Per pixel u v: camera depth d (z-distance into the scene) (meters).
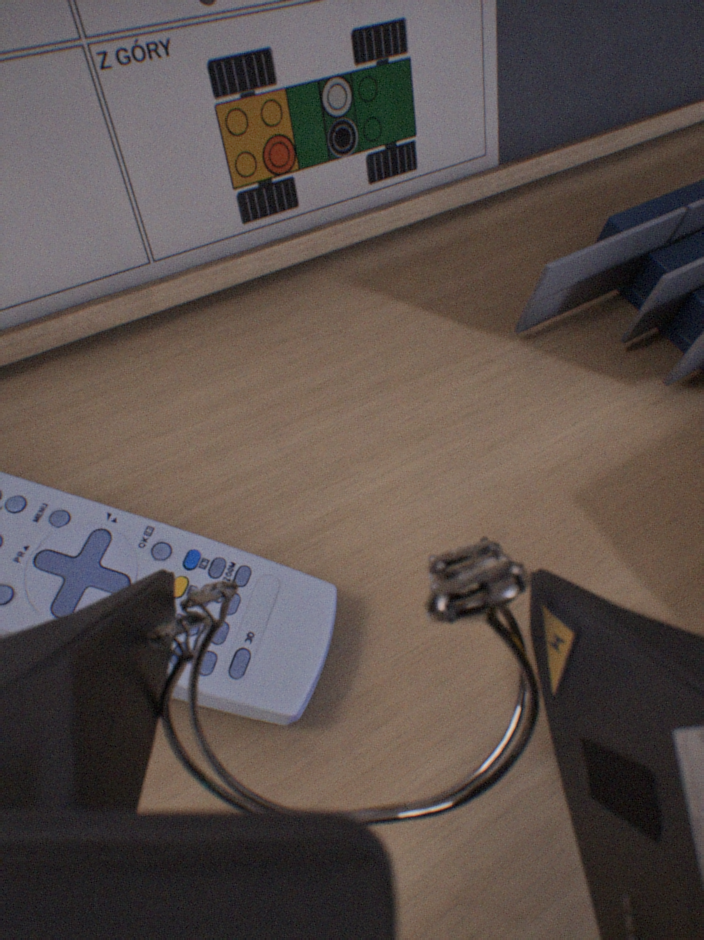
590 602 0.105
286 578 0.252
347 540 0.288
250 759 0.240
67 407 0.304
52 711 0.082
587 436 0.331
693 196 0.388
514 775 0.248
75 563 0.245
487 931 0.223
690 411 0.347
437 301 0.365
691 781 0.073
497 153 0.403
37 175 0.286
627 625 0.094
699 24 0.445
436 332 0.354
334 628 0.268
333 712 0.252
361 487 0.301
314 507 0.294
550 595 0.116
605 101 0.431
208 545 0.255
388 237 0.386
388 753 0.247
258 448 0.305
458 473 0.311
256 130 0.325
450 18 0.353
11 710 0.073
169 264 0.330
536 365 0.350
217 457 0.300
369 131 0.355
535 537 0.299
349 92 0.341
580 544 0.300
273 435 0.310
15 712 0.074
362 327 0.349
